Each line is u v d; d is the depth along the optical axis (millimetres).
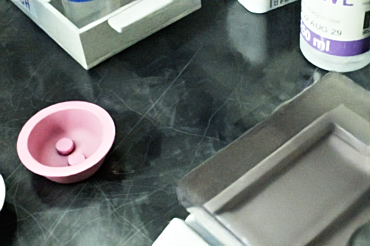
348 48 388
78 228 333
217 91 402
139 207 340
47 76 426
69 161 358
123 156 368
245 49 430
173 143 372
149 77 417
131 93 407
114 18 411
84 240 327
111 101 403
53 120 371
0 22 480
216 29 449
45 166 338
